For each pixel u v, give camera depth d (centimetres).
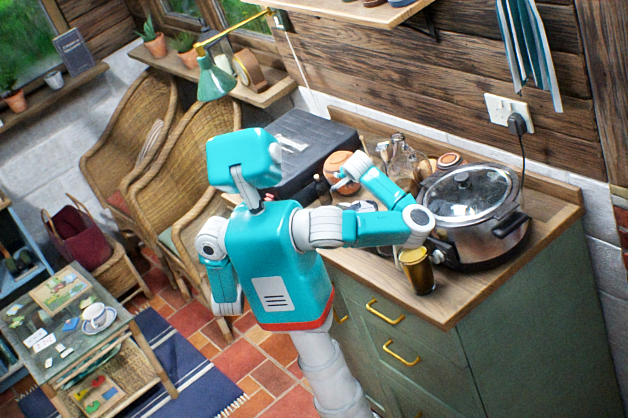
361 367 282.7
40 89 412.0
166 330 392.2
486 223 201.9
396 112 269.9
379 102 275.0
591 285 232.6
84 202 438.7
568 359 236.4
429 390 243.3
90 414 339.2
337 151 263.4
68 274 372.5
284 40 304.4
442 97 244.1
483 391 219.3
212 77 288.0
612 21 177.0
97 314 334.7
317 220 191.9
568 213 217.3
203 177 417.7
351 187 256.0
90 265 395.9
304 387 332.0
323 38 280.4
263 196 269.2
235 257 197.2
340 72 285.3
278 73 326.5
